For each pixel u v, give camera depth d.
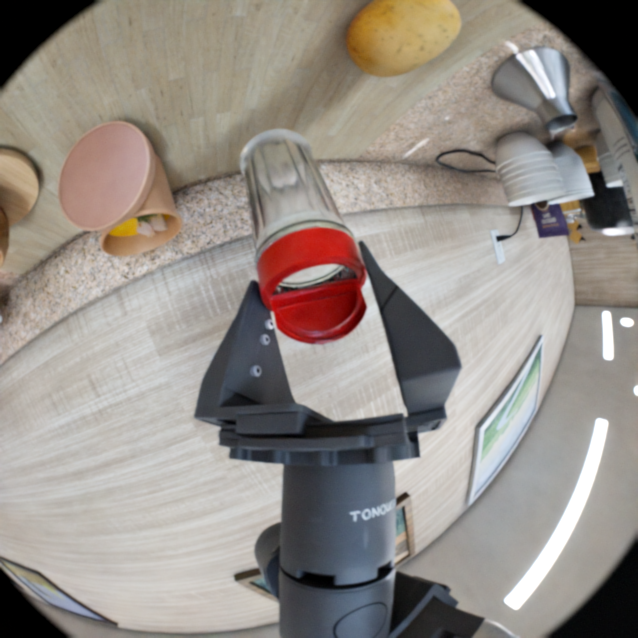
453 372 0.059
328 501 0.071
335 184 0.319
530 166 0.203
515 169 0.234
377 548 0.059
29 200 0.072
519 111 0.135
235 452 0.085
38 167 0.060
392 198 0.359
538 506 0.441
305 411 0.079
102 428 0.237
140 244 0.203
